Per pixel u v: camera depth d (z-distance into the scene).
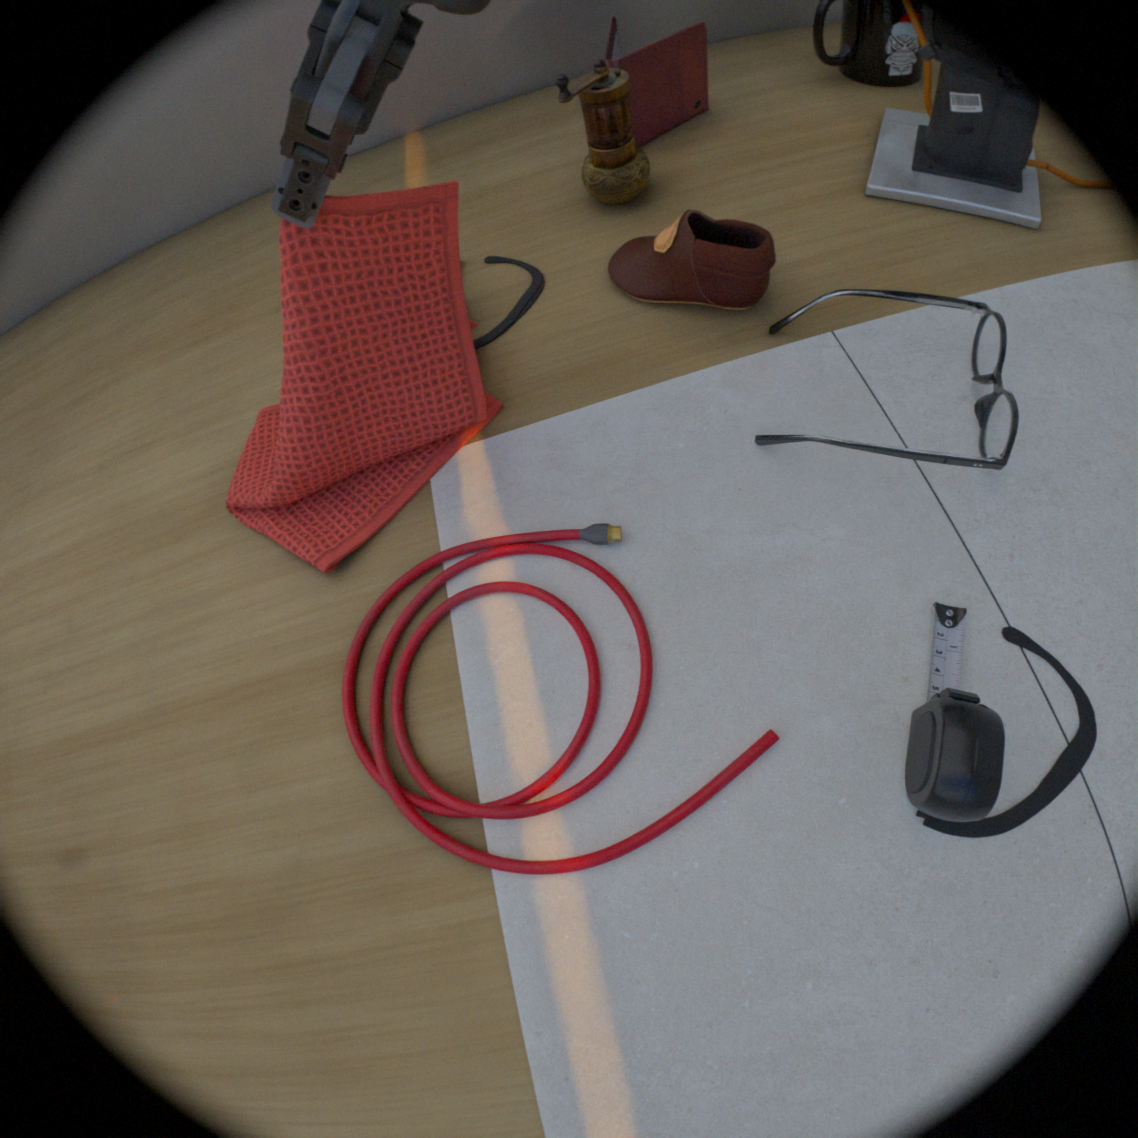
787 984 0.250
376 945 0.291
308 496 0.421
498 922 0.286
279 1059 0.273
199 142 0.582
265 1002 0.287
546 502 0.384
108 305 0.627
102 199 0.595
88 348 0.596
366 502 0.407
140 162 0.576
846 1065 0.230
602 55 0.610
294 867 0.316
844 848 0.269
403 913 0.296
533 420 0.416
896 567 0.321
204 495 0.452
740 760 0.290
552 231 0.503
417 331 0.350
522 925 0.283
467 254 0.513
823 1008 0.242
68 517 0.481
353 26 0.174
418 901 0.297
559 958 0.273
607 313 0.447
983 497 0.327
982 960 0.235
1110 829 0.244
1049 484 0.322
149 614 0.414
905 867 0.260
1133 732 0.259
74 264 0.651
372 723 0.336
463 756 0.326
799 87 0.541
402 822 0.316
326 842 0.319
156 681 0.387
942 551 0.319
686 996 0.256
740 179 0.489
